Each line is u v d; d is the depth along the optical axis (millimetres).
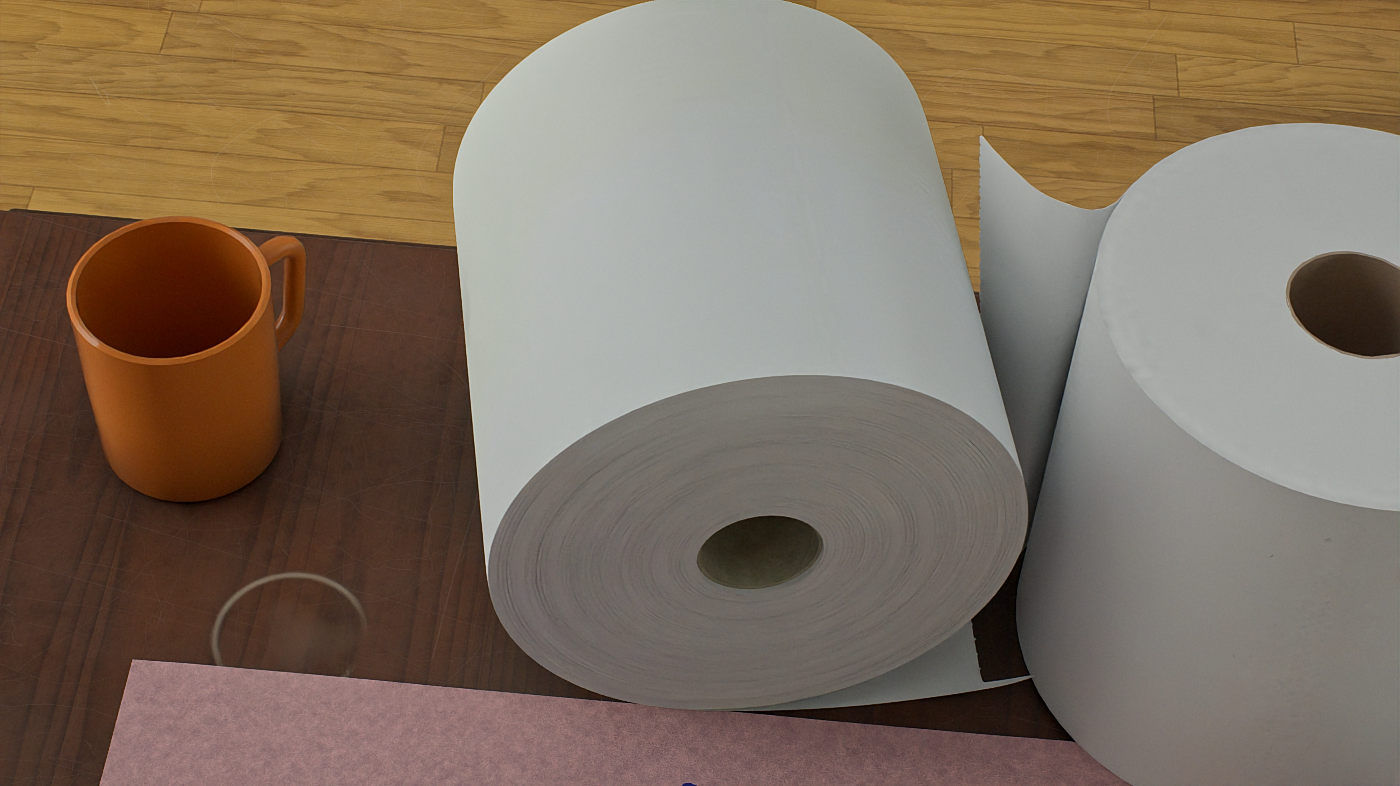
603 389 878
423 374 1125
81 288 1031
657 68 965
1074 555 960
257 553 1058
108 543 1058
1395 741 958
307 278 1159
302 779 986
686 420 874
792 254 901
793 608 968
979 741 1013
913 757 1006
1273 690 925
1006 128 2312
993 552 957
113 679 1015
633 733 1007
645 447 883
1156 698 957
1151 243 919
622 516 911
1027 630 1030
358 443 1099
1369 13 2439
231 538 1063
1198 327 893
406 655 1029
